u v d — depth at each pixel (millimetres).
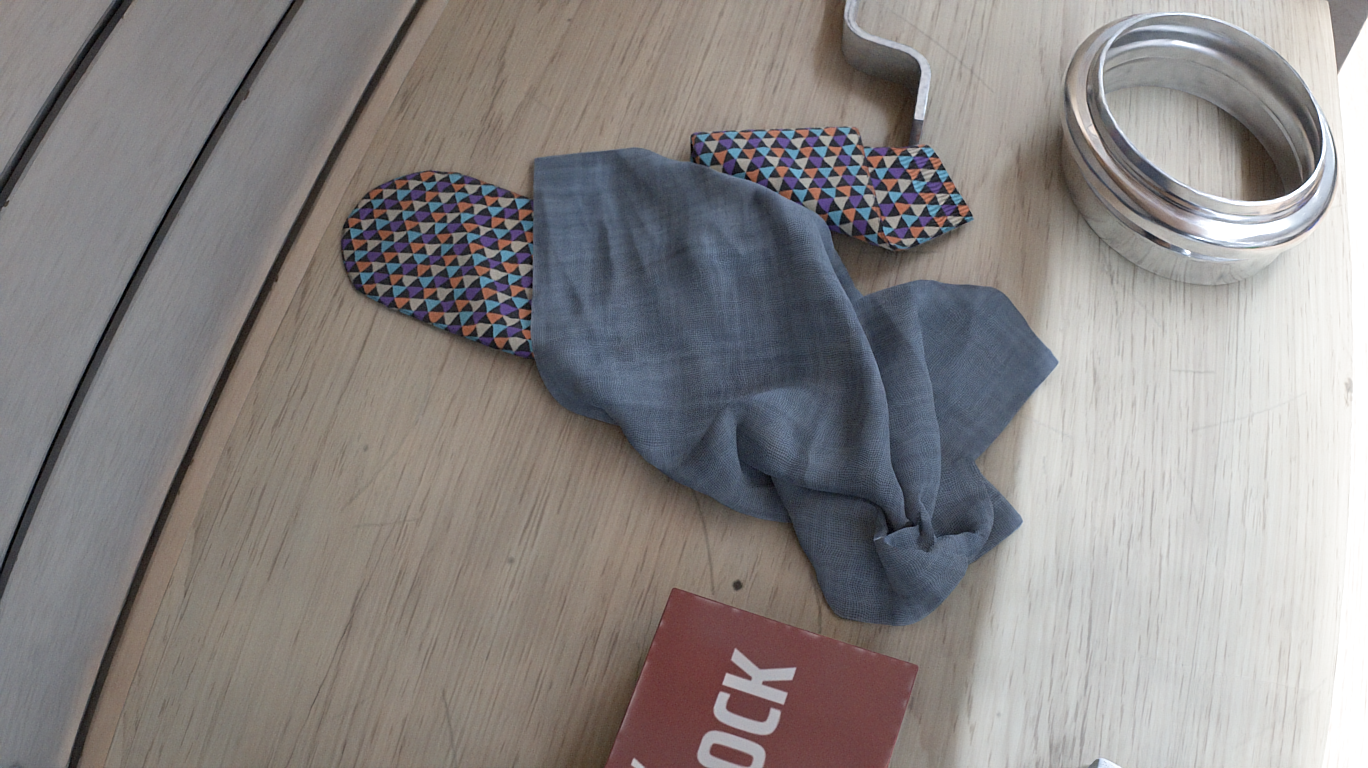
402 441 497
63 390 416
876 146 558
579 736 441
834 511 458
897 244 522
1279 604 452
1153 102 569
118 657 490
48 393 407
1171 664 444
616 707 445
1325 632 445
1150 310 515
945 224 529
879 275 526
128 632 496
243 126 504
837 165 533
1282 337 507
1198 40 542
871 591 456
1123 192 485
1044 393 498
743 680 414
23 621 412
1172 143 557
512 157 561
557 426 498
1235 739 429
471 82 584
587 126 568
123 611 497
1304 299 516
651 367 502
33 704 424
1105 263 526
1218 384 498
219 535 480
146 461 489
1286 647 444
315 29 542
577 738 440
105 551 467
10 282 369
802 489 469
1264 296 517
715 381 500
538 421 499
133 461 478
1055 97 570
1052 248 530
